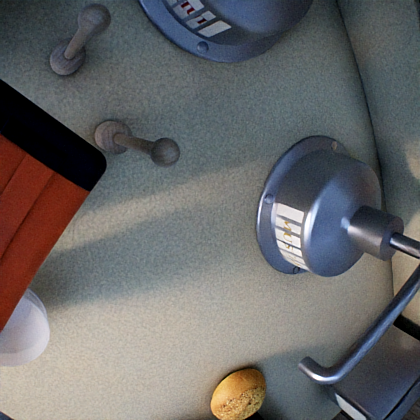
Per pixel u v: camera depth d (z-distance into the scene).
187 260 0.283
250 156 0.284
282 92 0.282
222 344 0.335
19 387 0.238
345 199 0.271
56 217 0.083
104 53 0.205
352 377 0.448
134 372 0.291
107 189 0.234
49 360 0.246
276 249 0.322
